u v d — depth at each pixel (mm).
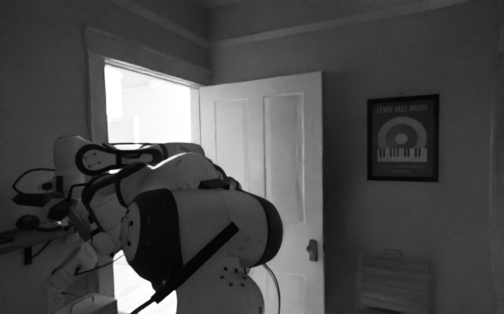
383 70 1965
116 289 3668
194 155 494
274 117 2105
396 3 1917
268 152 2142
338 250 2141
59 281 716
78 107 1471
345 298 2140
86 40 1491
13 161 1230
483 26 1761
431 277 1888
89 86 1496
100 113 1558
